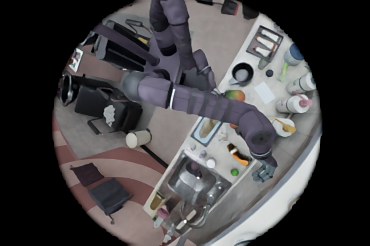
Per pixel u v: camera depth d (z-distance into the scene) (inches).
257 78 27.60
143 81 12.49
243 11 52.73
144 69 34.24
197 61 23.61
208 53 64.87
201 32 65.00
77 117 71.11
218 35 61.91
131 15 82.19
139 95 12.99
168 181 39.22
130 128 77.94
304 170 6.50
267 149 11.46
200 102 12.44
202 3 62.26
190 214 37.38
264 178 15.60
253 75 27.86
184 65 23.41
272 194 7.43
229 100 12.38
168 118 77.26
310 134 15.45
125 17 84.59
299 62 21.66
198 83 58.33
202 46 65.64
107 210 34.83
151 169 69.26
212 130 32.26
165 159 80.72
